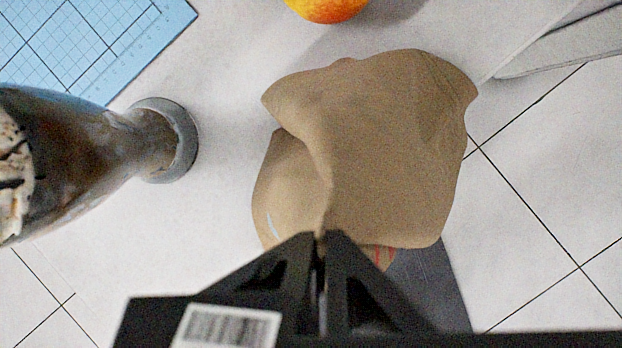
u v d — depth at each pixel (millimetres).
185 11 363
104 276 406
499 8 338
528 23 337
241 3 360
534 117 1191
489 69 344
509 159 1213
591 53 685
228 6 362
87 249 405
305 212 179
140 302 86
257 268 109
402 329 103
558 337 71
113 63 376
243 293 84
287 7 356
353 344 75
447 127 388
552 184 1208
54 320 1447
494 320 1275
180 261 396
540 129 1194
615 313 1232
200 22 366
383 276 114
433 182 266
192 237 391
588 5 628
